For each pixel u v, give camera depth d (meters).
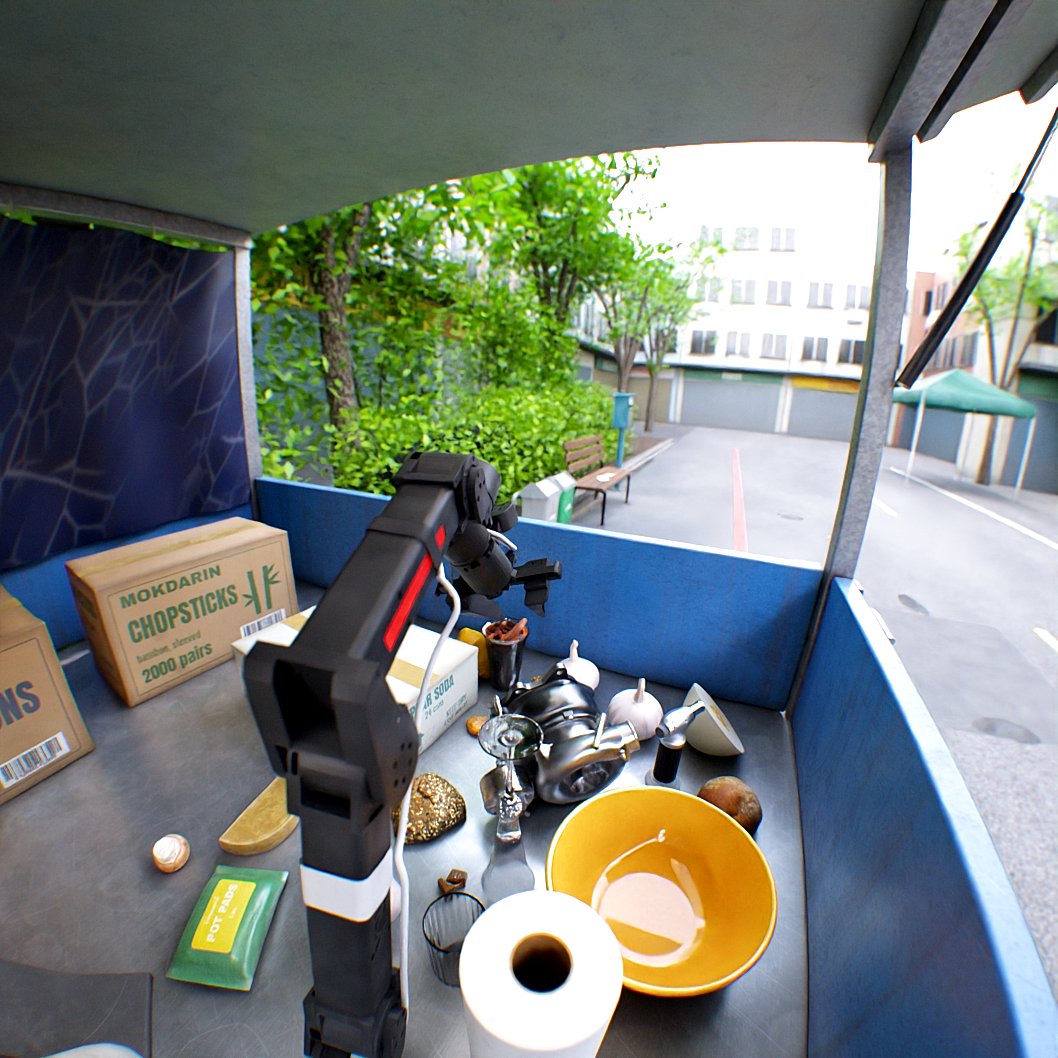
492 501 0.513
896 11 0.310
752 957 0.341
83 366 0.813
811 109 0.531
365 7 0.389
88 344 0.813
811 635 0.774
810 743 0.653
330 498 1.203
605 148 0.739
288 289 2.844
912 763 0.332
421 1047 0.325
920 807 0.297
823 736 0.599
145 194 0.793
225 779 0.623
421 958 0.415
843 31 0.364
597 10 0.402
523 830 0.595
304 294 2.975
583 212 6.532
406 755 0.285
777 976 0.387
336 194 0.940
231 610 0.923
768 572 0.789
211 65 0.444
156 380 0.994
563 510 4.365
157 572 0.769
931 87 0.366
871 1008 0.246
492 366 6.090
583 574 0.946
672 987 0.353
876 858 0.340
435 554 0.354
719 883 0.478
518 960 0.281
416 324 4.654
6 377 0.675
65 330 0.763
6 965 0.240
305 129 0.651
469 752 0.738
